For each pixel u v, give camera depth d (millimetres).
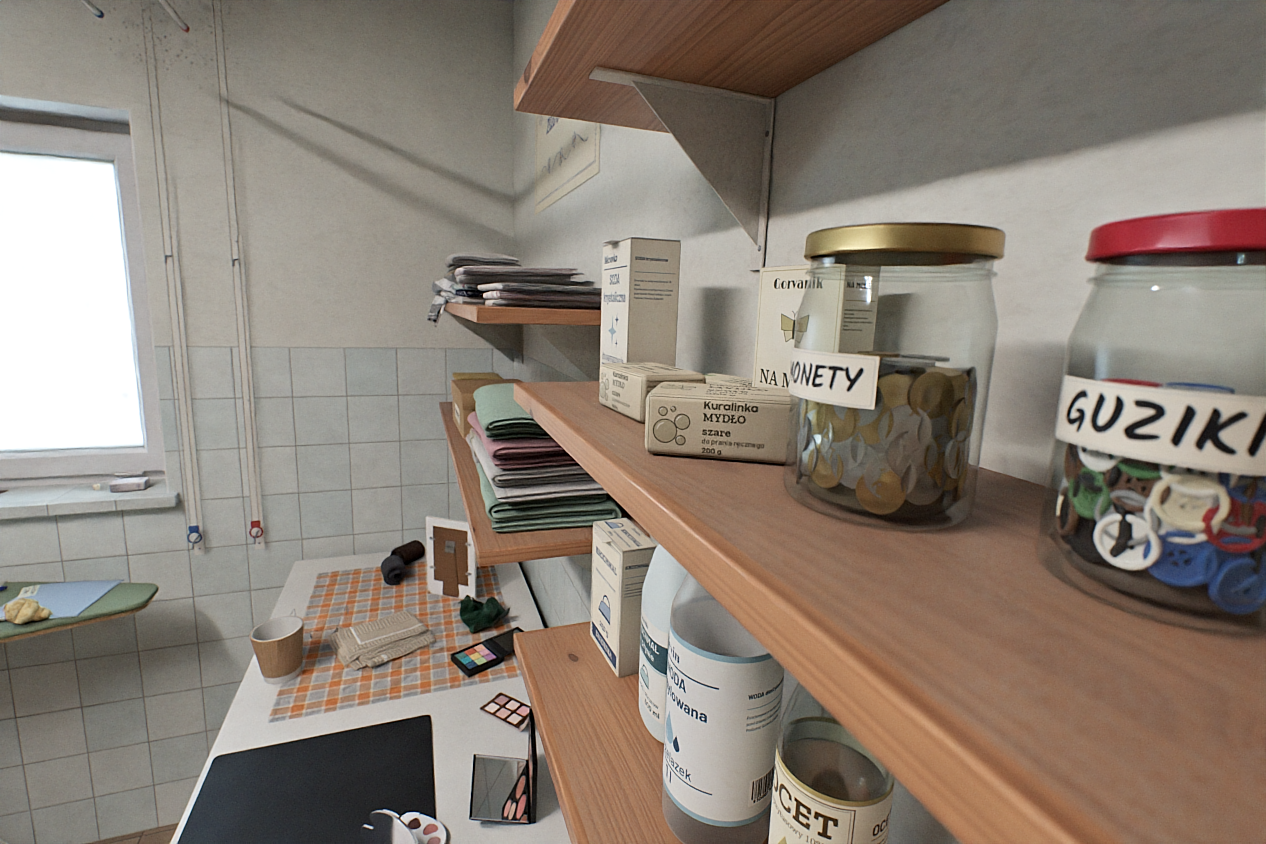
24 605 1401
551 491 873
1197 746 126
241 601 1874
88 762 1802
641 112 602
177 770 1892
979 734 128
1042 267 322
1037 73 322
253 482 1826
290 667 1288
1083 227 302
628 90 542
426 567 1864
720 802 416
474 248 1938
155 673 1824
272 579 1894
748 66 479
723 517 255
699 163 543
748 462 348
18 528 1647
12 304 1695
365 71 1750
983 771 118
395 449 1958
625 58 472
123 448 1836
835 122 475
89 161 1703
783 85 517
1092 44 296
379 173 1807
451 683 1305
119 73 1559
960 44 366
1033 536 245
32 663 1710
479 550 794
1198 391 179
